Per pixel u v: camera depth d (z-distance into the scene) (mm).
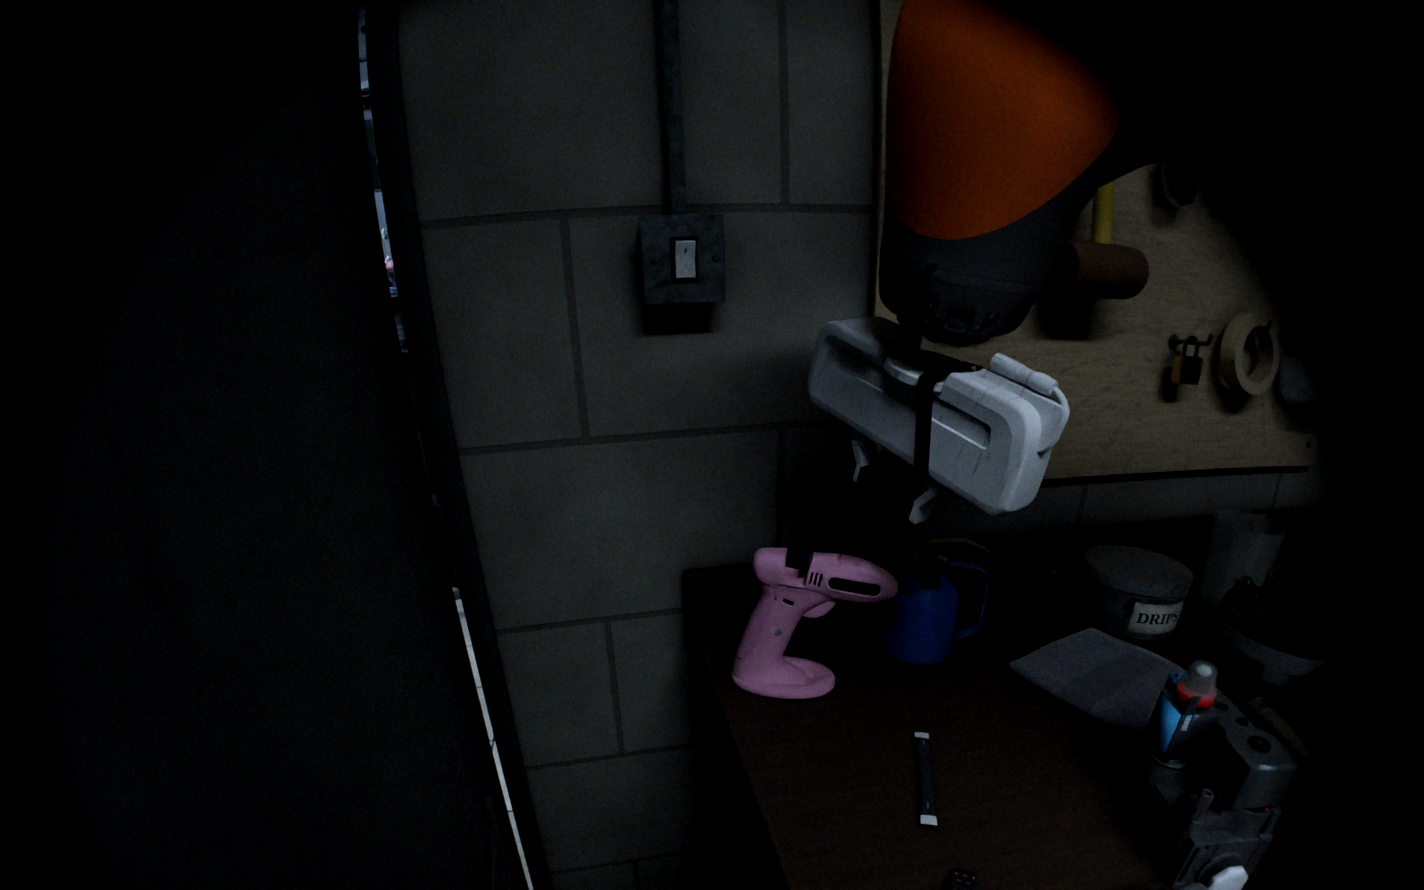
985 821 429
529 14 463
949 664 620
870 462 475
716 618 736
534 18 465
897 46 264
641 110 516
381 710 340
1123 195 591
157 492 152
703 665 650
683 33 490
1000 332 342
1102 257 541
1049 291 631
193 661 159
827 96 532
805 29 501
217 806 158
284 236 270
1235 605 565
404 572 458
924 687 586
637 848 935
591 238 561
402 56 461
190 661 158
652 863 956
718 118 529
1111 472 750
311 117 315
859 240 599
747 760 505
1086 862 385
